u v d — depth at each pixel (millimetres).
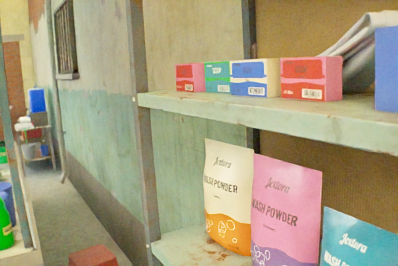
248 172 736
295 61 482
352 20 668
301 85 479
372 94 518
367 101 435
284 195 606
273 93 534
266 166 660
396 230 646
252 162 729
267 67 521
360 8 647
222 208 786
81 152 3343
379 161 664
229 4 1037
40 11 4830
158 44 1505
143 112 802
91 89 2649
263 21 894
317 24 746
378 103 352
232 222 767
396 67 326
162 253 805
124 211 2336
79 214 3280
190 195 1444
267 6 872
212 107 525
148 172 829
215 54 1142
